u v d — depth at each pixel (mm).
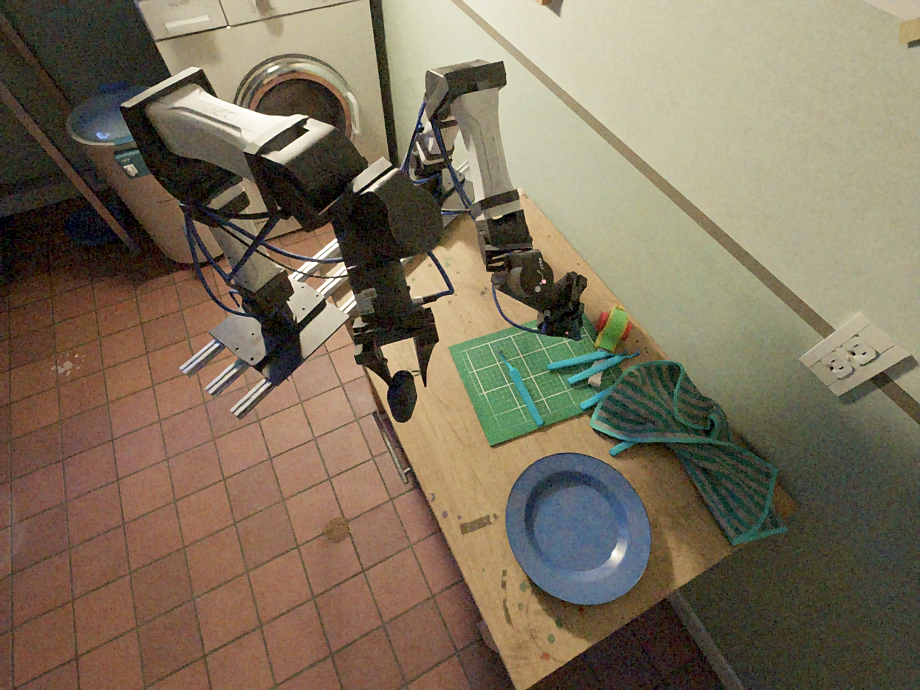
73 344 1764
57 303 1865
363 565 1371
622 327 856
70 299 1876
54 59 1788
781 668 993
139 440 1566
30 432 1578
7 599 1314
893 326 541
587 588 665
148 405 1634
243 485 1491
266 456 1542
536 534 715
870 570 698
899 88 454
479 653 1259
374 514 1448
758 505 730
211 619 1294
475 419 821
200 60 1410
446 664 1245
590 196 949
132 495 1470
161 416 1613
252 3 1357
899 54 444
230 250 661
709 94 633
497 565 697
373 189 361
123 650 1254
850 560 724
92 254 2006
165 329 1805
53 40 1745
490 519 731
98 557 1374
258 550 1389
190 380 1688
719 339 788
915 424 561
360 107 1764
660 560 703
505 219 726
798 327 649
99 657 1245
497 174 693
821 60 502
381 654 1255
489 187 696
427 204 388
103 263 1980
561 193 1037
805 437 710
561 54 863
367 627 1288
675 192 750
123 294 1893
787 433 737
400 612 1308
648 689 1222
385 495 1479
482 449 792
